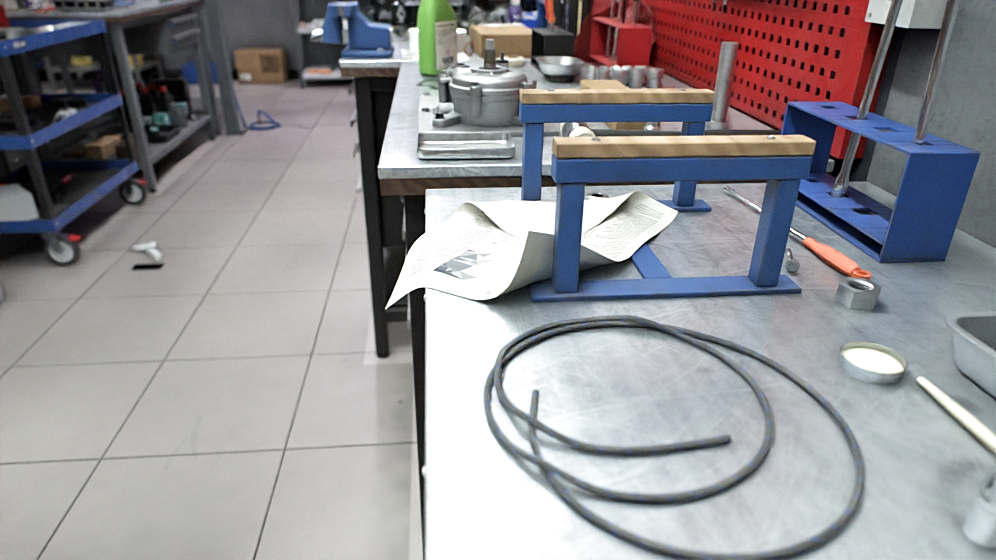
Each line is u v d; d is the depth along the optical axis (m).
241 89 6.081
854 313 0.554
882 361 0.479
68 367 2.015
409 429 1.779
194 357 2.076
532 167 0.731
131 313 2.319
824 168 0.845
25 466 1.626
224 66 4.381
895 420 0.426
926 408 0.438
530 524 0.344
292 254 2.792
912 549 0.332
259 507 1.521
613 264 0.635
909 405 0.440
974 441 0.408
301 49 6.453
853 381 0.465
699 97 0.714
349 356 2.095
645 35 1.405
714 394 0.449
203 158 4.054
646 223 0.728
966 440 0.409
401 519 1.496
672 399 0.443
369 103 1.739
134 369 2.012
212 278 2.576
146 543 1.422
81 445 1.699
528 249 0.542
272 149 4.258
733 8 1.275
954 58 0.740
